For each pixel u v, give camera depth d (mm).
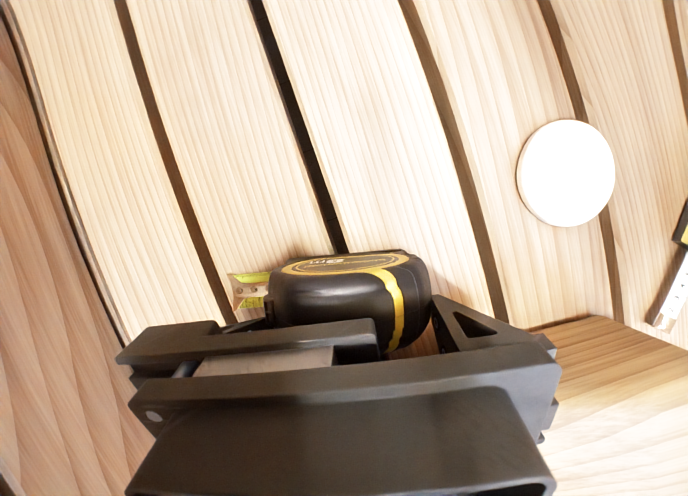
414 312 103
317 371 59
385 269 102
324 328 73
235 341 74
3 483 105
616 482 100
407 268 107
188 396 58
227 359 71
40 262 151
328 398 54
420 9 147
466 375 50
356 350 70
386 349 102
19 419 116
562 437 105
